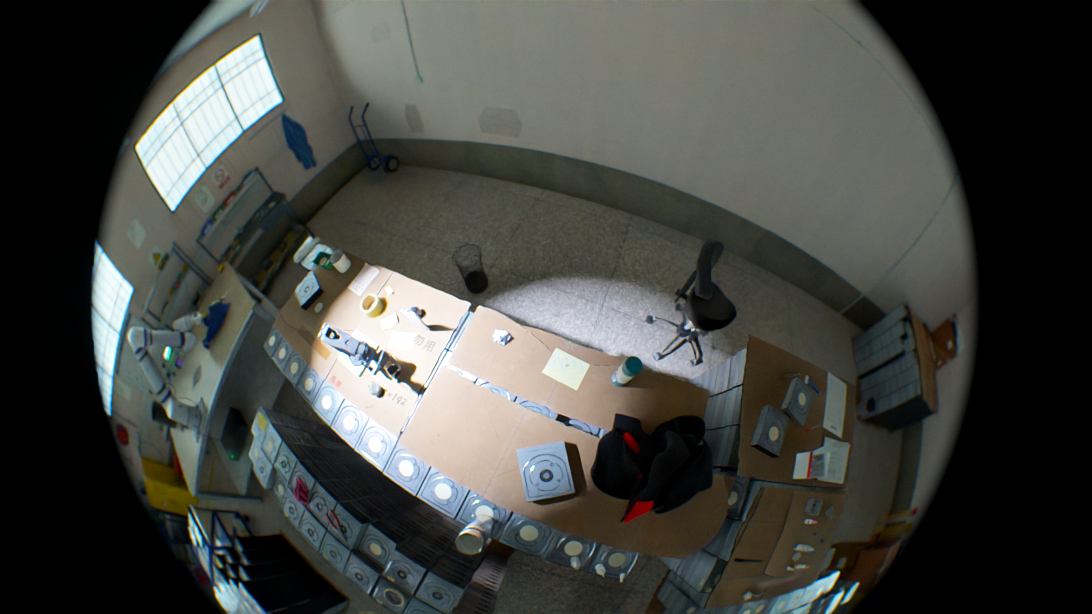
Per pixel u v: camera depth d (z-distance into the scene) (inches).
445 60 71.01
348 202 119.37
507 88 76.73
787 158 51.60
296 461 29.79
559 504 26.48
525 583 43.78
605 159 88.50
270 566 21.98
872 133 21.10
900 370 32.82
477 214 105.99
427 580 22.39
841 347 68.38
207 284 55.07
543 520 25.50
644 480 25.02
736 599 13.98
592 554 23.02
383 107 98.20
